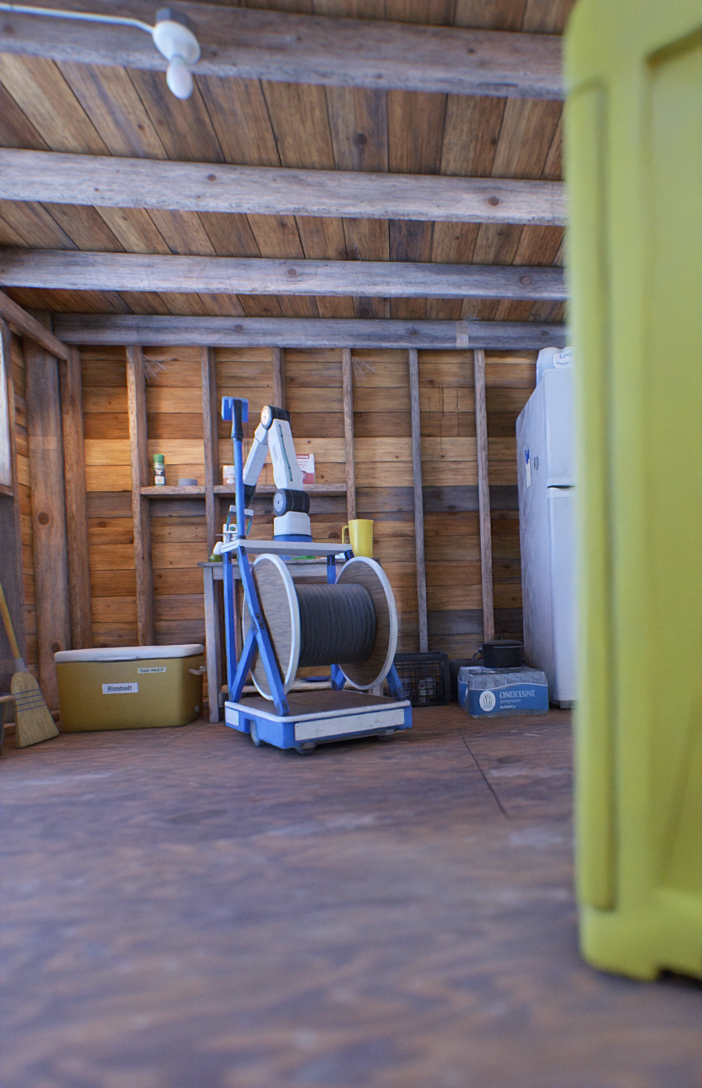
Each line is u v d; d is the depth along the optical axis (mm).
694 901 794
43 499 3422
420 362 3876
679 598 779
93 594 3657
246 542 2535
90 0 1749
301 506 2762
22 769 2194
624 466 793
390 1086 645
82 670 2931
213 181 2372
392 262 3065
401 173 2464
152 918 1035
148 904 1087
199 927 998
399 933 957
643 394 778
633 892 803
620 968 814
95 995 826
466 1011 762
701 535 764
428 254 3021
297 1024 749
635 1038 703
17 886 1189
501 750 2228
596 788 824
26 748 2584
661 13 755
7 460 2996
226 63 1795
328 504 3815
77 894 1140
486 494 3781
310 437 3801
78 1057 711
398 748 2327
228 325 3549
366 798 1691
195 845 1371
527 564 3572
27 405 3408
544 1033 717
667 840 797
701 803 790
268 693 2419
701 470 761
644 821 793
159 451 3694
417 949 909
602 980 815
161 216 2673
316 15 1822
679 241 766
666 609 787
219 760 2224
